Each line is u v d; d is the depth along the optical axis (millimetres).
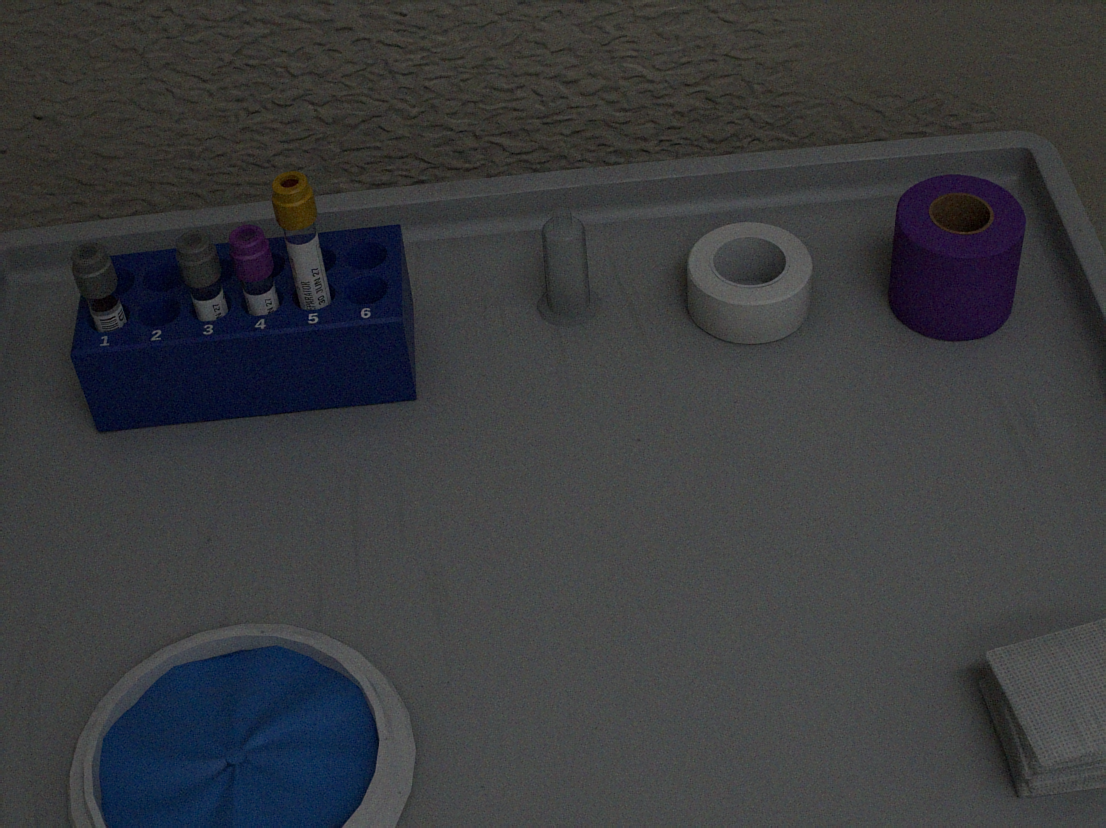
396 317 715
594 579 678
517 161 874
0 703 654
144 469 734
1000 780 603
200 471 731
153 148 849
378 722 624
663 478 711
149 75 817
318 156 862
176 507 718
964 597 659
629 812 606
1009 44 841
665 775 615
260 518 711
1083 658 603
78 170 855
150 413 743
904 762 612
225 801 610
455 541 696
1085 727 584
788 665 644
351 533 702
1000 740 615
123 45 803
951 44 839
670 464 716
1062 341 750
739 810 603
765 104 859
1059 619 649
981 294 733
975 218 748
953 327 747
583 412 740
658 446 723
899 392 735
